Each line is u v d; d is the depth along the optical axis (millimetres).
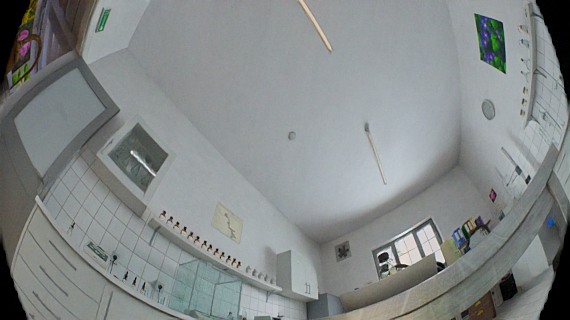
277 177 2934
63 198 560
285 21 1623
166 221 1451
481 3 522
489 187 1632
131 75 1563
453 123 2183
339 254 3824
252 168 2827
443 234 2347
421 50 1623
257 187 3076
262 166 2801
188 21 1540
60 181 560
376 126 2349
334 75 1970
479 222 1758
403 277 212
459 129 2235
